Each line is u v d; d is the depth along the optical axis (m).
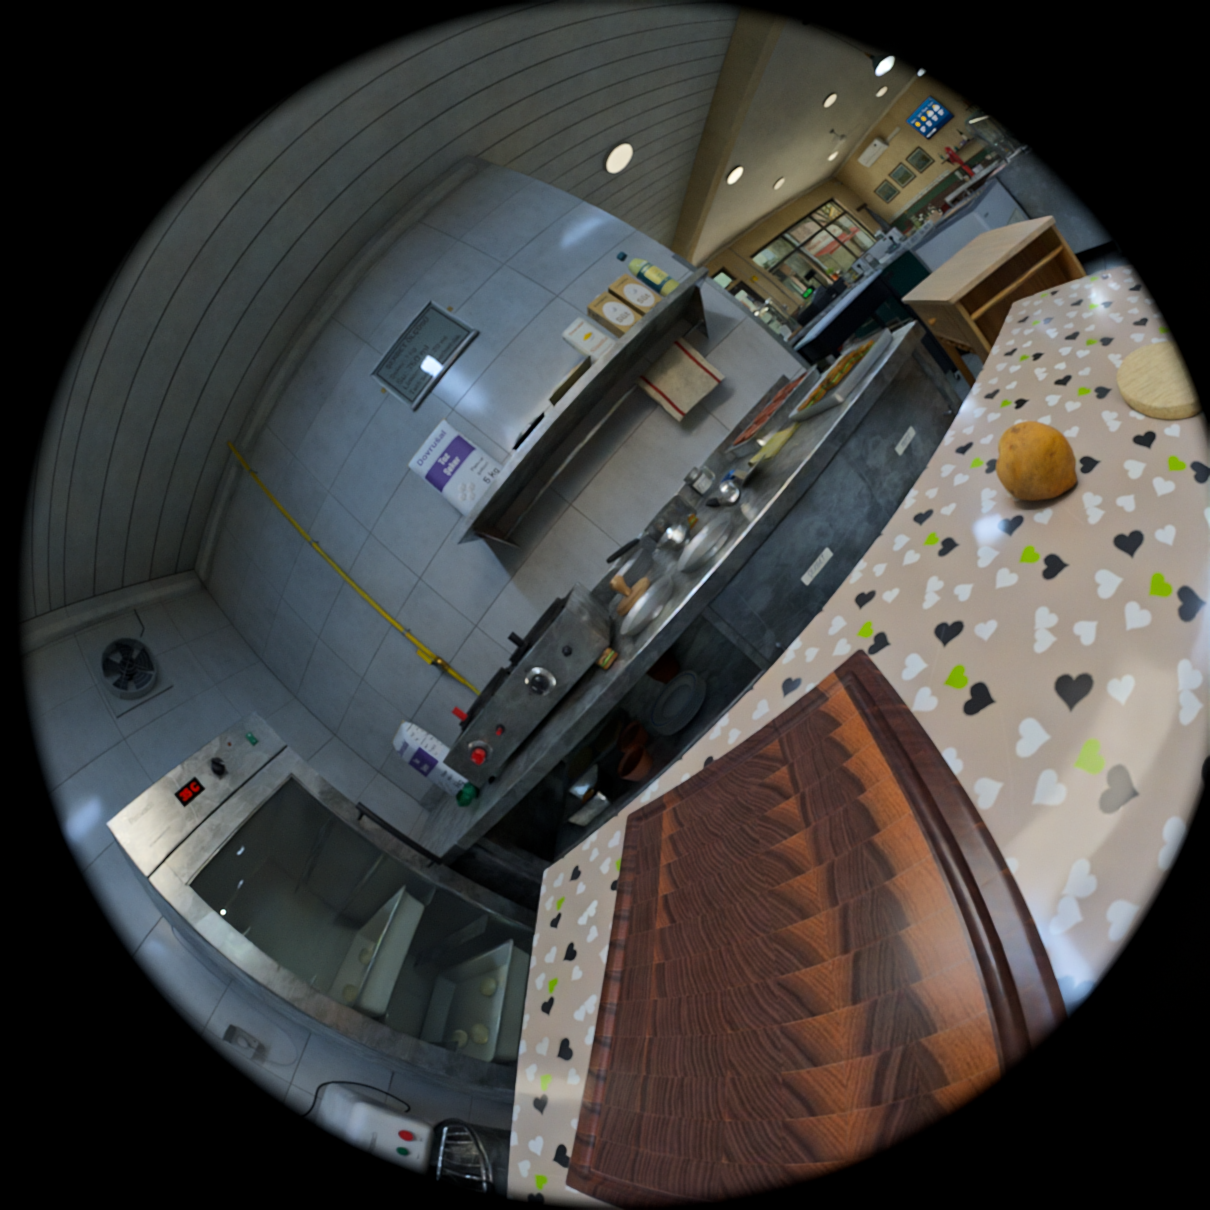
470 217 1.011
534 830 1.073
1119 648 0.098
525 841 1.006
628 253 1.107
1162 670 0.059
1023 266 0.302
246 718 0.636
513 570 1.380
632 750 1.003
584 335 1.036
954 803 0.141
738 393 1.262
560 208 1.030
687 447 1.305
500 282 1.114
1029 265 0.287
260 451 1.185
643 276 0.996
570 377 0.980
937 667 0.246
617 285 0.993
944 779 0.157
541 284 1.128
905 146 2.156
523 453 1.025
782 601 0.742
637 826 0.389
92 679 0.428
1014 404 0.279
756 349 1.220
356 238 0.915
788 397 0.970
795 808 0.241
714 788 0.333
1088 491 0.153
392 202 0.878
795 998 0.122
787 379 1.228
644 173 1.855
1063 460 0.162
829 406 0.708
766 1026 0.116
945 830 0.137
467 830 0.815
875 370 0.615
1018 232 0.243
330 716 1.496
